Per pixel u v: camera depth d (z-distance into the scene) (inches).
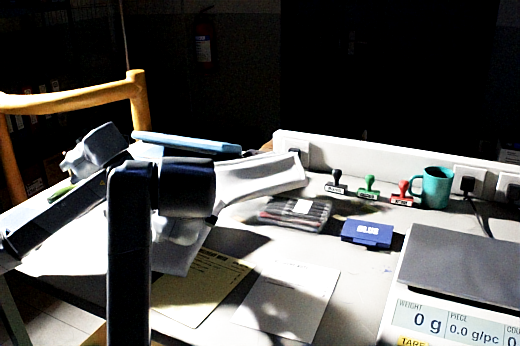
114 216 19.88
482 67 97.78
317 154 50.00
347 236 36.84
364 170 48.24
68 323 73.72
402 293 26.67
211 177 20.66
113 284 19.88
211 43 121.04
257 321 28.68
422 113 111.92
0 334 70.69
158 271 33.11
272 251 36.23
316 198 44.60
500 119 100.02
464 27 97.96
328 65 117.63
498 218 40.00
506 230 38.01
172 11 126.96
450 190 41.28
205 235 35.82
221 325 28.51
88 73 131.75
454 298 25.94
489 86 97.94
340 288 31.68
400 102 113.31
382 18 105.69
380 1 104.00
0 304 41.83
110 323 19.87
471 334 23.90
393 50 108.09
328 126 125.79
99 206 43.95
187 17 125.69
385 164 46.80
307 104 125.64
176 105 142.03
